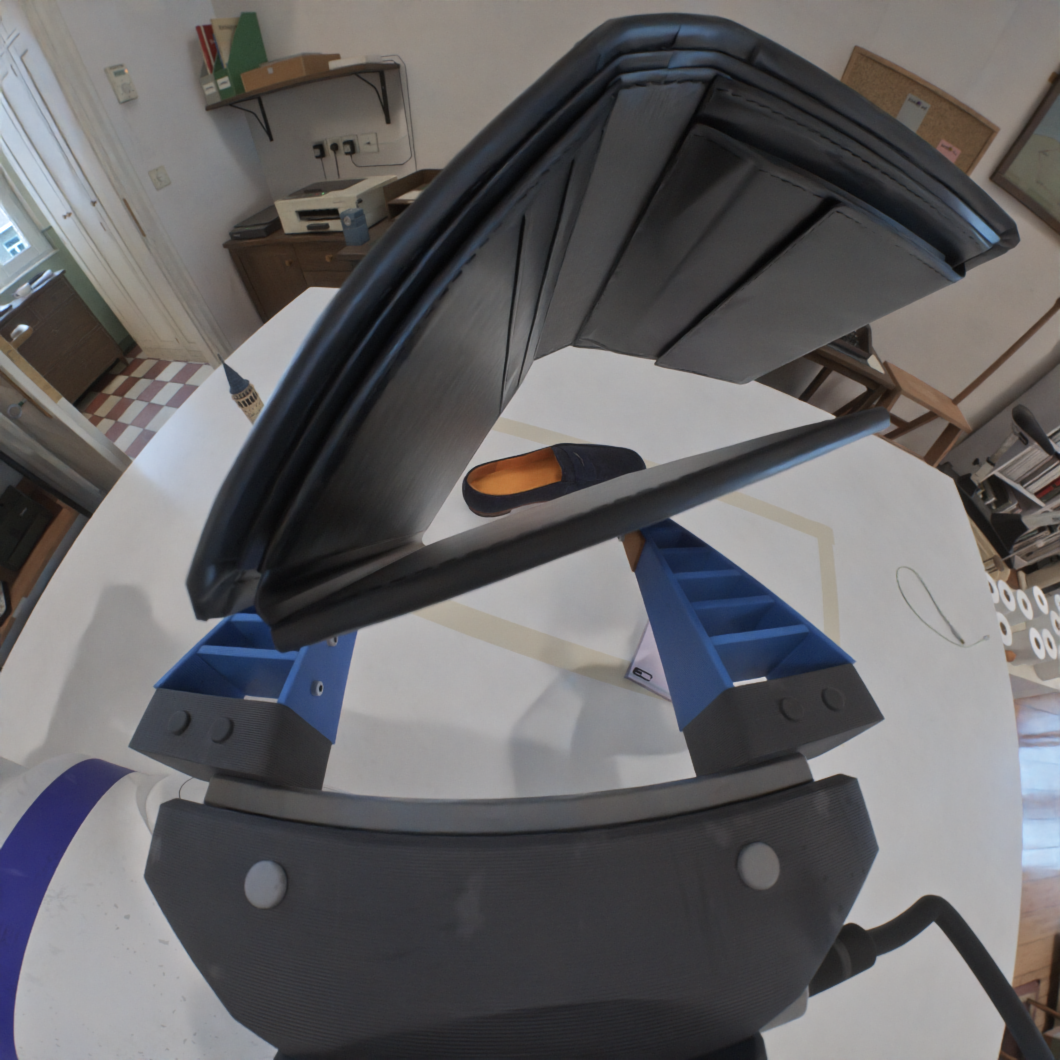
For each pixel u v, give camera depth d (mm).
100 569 443
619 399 627
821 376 1343
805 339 93
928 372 1101
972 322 834
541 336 121
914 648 413
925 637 421
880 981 200
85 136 541
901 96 447
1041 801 718
